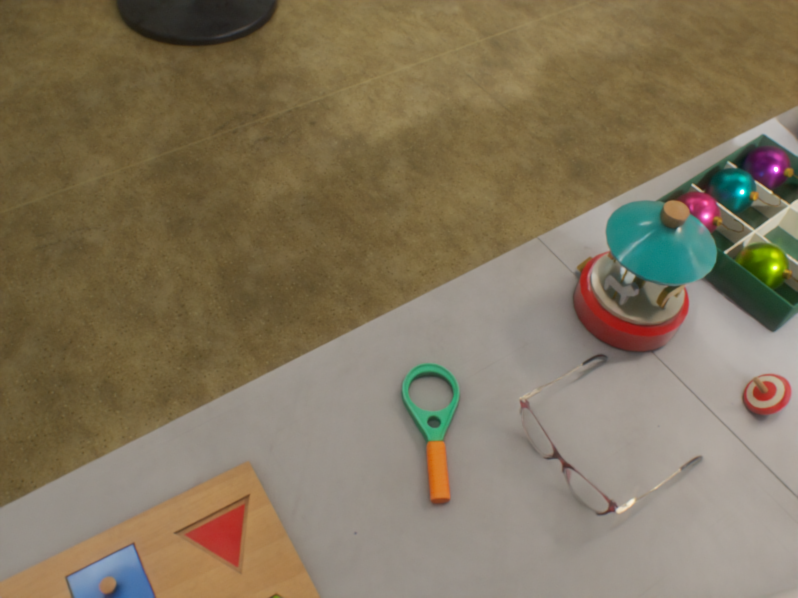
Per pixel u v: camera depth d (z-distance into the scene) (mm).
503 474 757
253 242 1500
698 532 735
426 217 1575
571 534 725
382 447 765
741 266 881
